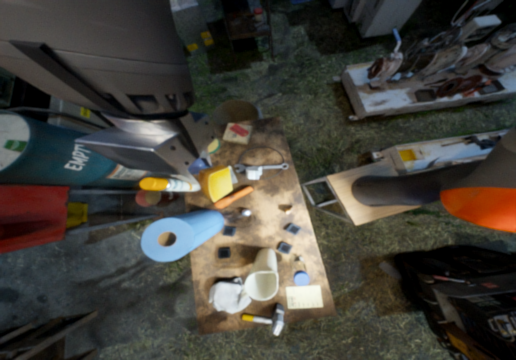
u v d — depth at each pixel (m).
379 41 1.734
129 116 0.084
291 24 1.865
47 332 1.178
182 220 0.345
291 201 0.532
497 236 1.246
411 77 1.371
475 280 0.803
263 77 1.690
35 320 1.200
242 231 0.513
